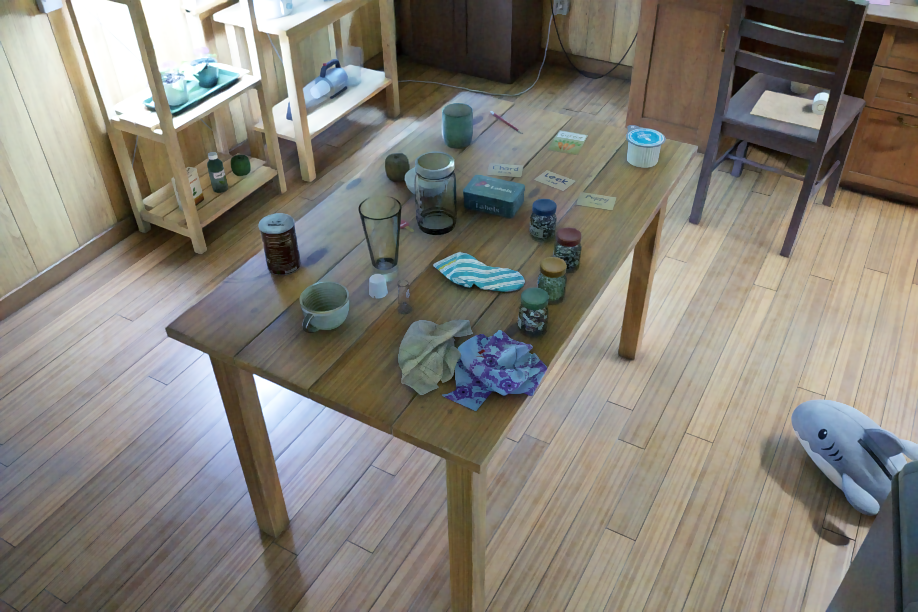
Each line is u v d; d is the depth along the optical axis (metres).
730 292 2.889
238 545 2.120
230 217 3.298
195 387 2.563
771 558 2.070
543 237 1.865
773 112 2.953
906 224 3.197
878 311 2.804
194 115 2.861
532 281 1.763
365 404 1.492
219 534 2.146
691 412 2.454
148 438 2.404
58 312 2.854
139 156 3.143
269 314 1.690
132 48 2.960
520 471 2.292
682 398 2.499
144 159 3.170
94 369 2.631
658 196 2.016
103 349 2.703
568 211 1.972
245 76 3.103
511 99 4.080
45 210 2.851
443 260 1.815
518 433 2.399
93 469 2.318
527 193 2.035
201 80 2.990
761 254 3.059
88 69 2.787
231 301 1.725
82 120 2.869
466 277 1.739
